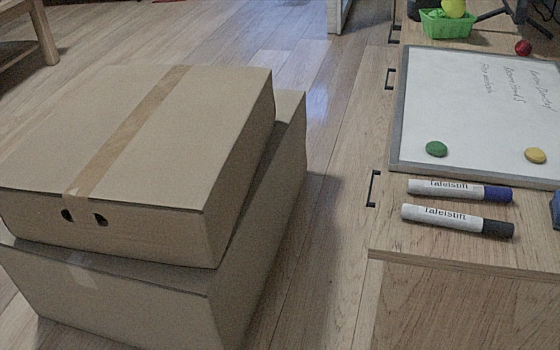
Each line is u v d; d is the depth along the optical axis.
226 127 0.767
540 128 0.624
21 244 0.763
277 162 0.962
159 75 0.957
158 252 0.687
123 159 0.712
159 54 2.104
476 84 0.740
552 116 0.650
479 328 0.517
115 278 0.706
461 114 0.664
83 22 2.679
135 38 2.322
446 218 0.482
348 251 1.061
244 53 2.033
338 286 0.982
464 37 0.933
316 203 1.204
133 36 2.352
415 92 0.724
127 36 2.362
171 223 0.634
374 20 2.306
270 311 0.941
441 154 0.579
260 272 0.950
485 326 0.511
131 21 2.576
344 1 2.326
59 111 0.865
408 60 0.825
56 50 2.123
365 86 1.709
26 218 0.712
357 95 1.655
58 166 0.710
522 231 0.477
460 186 0.519
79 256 0.735
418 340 0.564
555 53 0.862
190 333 0.756
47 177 0.688
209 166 0.682
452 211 0.511
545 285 0.441
